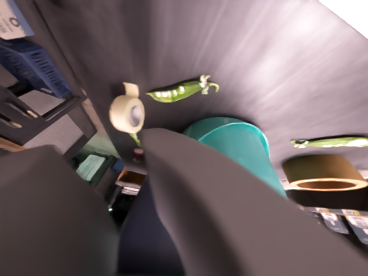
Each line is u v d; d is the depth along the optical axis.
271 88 0.111
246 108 0.136
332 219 0.705
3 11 0.569
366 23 0.067
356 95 0.103
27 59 0.714
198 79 0.116
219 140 0.124
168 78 0.120
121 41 0.098
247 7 0.070
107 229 0.053
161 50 0.099
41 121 0.864
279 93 0.113
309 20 0.070
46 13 0.090
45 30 0.695
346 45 0.077
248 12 0.072
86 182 0.055
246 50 0.089
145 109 0.170
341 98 0.107
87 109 1.563
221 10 0.073
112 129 0.245
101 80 0.138
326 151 0.181
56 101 1.314
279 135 0.168
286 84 0.105
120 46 0.102
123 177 1.621
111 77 0.132
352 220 0.642
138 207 0.201
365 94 0.101
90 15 0.087
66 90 1.025
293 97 0.114
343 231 0.655
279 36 0.079
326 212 0.732
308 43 0.079
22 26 0.648
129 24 0.087
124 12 0.082
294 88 0.107
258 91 0.115
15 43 0.710
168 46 0.095
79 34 0.099
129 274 0.139
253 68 0.098
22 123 0.756
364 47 0.076
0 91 0.612
